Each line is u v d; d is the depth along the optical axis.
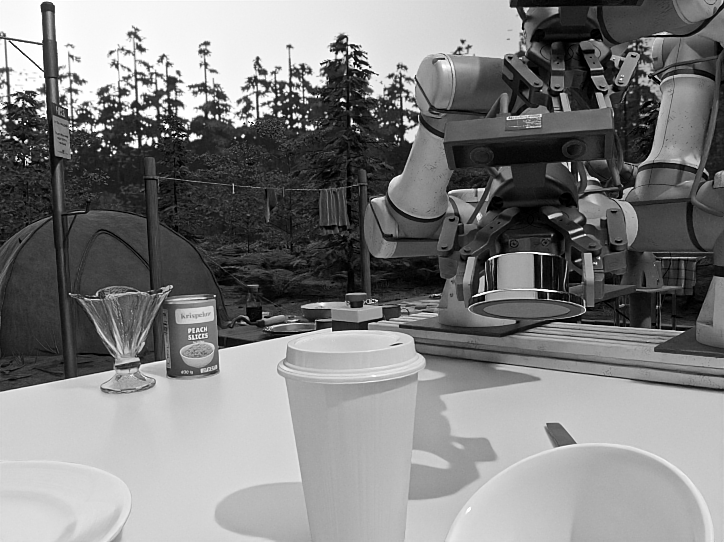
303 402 0.378
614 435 0.591
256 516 0.451
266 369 0.936
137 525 0.441
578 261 0.474
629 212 0.713
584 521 0.294
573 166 0.610
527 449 0.565
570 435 0.580
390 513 0.387
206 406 0.745
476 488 0.485
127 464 0.562
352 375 0.361
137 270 6.487
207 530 0.431
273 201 5.009
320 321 1.942
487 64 0.771
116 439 0.633
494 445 0.579
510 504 0.296
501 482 0.298
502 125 0.488
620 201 0.723
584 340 0.856
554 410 0.679
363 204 5.741
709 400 0.689
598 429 0.611
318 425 0.374
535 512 0.297
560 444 0.555
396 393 0.376
